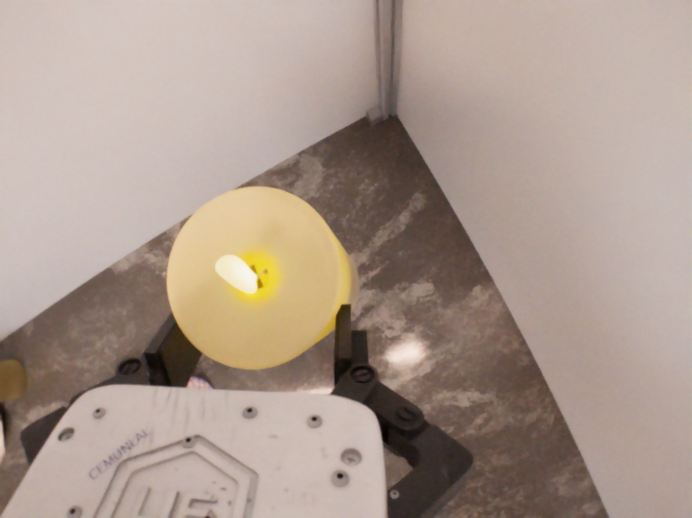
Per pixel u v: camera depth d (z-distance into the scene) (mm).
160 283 545
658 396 222
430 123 414
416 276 509
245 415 102
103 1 189
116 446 90
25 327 566
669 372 200
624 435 302
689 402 189
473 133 321
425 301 505
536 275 346
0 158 246
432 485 105
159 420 99
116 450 89
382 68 399
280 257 168
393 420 125
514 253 374
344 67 394
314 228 162
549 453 470
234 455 91
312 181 534
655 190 153
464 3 219
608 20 128
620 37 127
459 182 428
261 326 162
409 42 341
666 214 153
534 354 476
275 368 517
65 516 71
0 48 174
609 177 181
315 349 514
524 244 338
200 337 160
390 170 524
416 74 371
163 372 149
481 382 488
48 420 119
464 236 507
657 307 188
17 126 232
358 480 87
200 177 461
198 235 167
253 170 521
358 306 513
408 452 122
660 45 112
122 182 378
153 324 540
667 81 118
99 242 469
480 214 415
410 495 102
